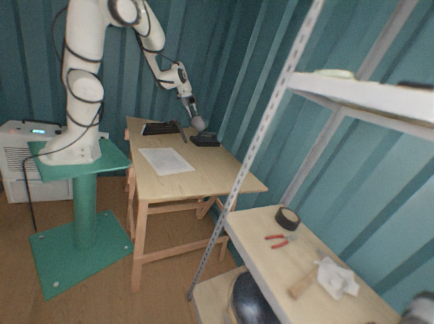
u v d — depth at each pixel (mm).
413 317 348
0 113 1166
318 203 834
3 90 1137
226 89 1621
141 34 745
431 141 571
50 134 1097
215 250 1368
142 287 993
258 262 584
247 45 1336
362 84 346
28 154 1056
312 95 623
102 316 836
